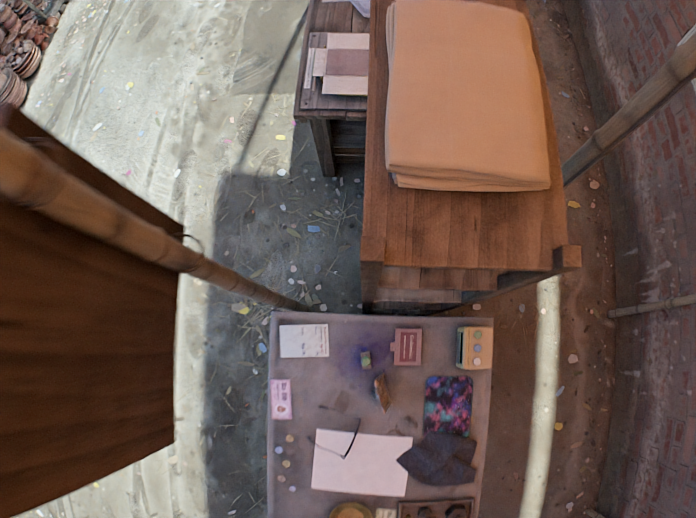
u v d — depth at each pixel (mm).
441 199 637
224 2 2561
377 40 701
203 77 2415
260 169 2271
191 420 2001
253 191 2247
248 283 919
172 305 602
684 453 1215
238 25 2500
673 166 1539
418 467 1171
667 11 1333
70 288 345
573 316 2081
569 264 574
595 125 2312
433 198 638
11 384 240
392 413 1214
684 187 1460
